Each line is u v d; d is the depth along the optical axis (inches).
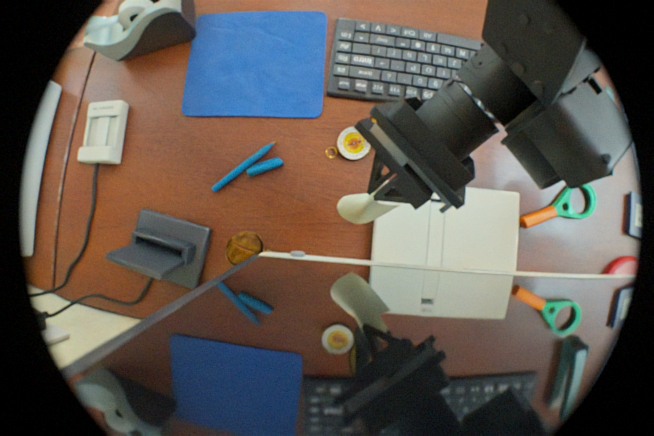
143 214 15.63
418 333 4.63
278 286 6.69
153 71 16.79
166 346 3.46
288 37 16.57
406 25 16.65
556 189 15.92
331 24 16.73
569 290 7.98
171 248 15.46
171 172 16.38
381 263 11.03
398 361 3.68
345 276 8.21
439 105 7.77
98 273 16.12
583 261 15.63
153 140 16.52
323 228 16.04
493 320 5.36
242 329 4.26
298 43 16.53
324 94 16.47
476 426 2.42
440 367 3.56
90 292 16.06
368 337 4.37
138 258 13.44
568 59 4.20
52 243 16.30
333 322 4.85
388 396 2.91
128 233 16.23
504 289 7.90
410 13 16.70
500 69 6.53
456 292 7.34
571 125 5.31
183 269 15.41
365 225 16.00
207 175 16.33
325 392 2.92
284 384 3.00
